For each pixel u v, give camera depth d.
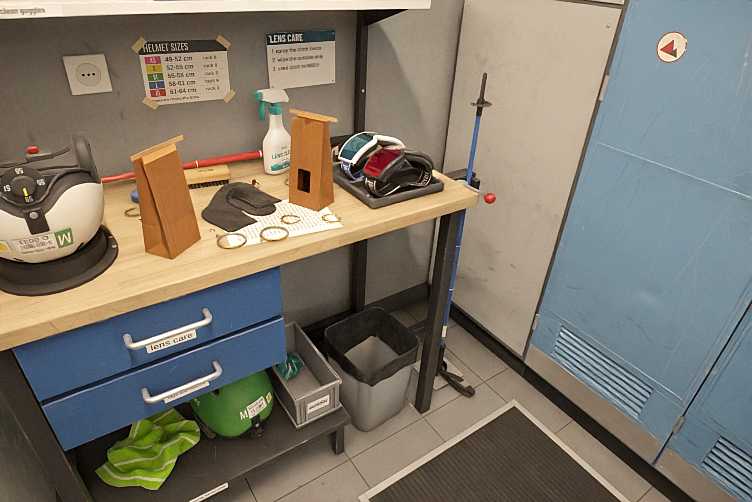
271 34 1.236
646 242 1.206
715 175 1.032
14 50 0.953
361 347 1.675
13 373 0.760
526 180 1.502
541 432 1.597
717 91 0.984
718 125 1.000
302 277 1.706
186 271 0.851
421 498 1.381
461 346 1.940
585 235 1.352
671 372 1.242
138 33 1.067
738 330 1.076
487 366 1.851
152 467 1.221
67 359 0.784
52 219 0.716
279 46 1.263
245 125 1.318
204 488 1.186
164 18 1.083
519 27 1.369
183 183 0.876
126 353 0.844
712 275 1.093
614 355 1.376
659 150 1.118
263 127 1.352
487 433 1.585
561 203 1.416
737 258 1.039
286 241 0.955
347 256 1.787
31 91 1.003
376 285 1.962
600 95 1.193
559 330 1.527
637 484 1.449
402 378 1.516
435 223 1.958
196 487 1.187
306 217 1.044
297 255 0.950
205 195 1.112
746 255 1.022
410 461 1.485
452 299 1.995
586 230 1.344
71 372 0.799
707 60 0.984
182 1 0.842
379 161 1.108
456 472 1.457
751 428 1.107
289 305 1.734
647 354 1.287
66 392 0.825
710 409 1.179
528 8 1.328
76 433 0.861
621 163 1.205
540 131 1.408
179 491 1.175
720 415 1.161
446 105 1.715
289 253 0.936
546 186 1.445
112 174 1.177
